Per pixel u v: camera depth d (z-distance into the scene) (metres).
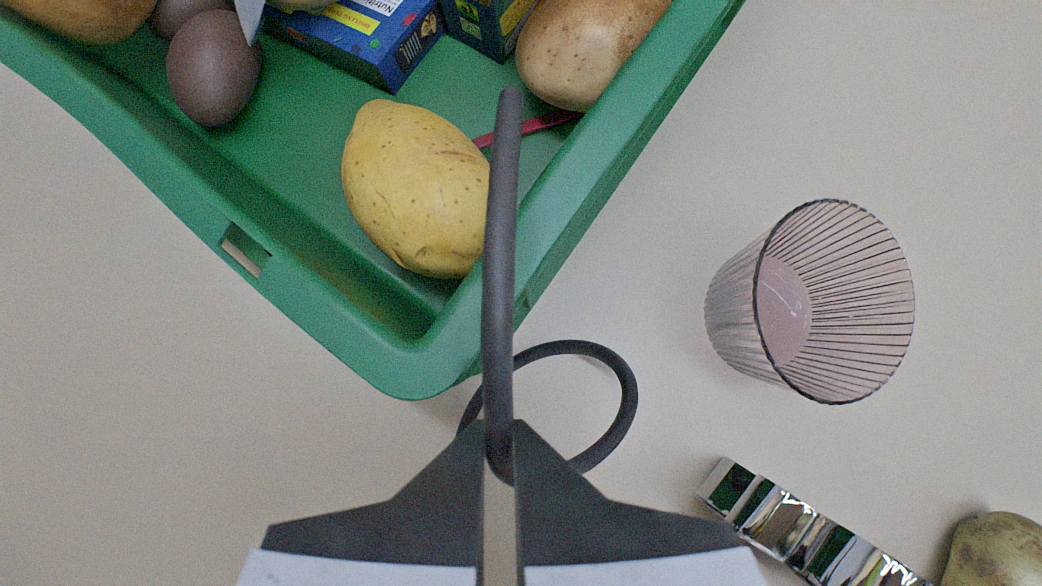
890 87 0.274
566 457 0.263
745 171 0.272
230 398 0.271
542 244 0.151
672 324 0.267
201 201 0.156
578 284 0.270
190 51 0.226
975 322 0.259
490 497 0.262
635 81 0.154
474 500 0.097
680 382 0.264
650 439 0.262
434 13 0.257
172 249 0.279
